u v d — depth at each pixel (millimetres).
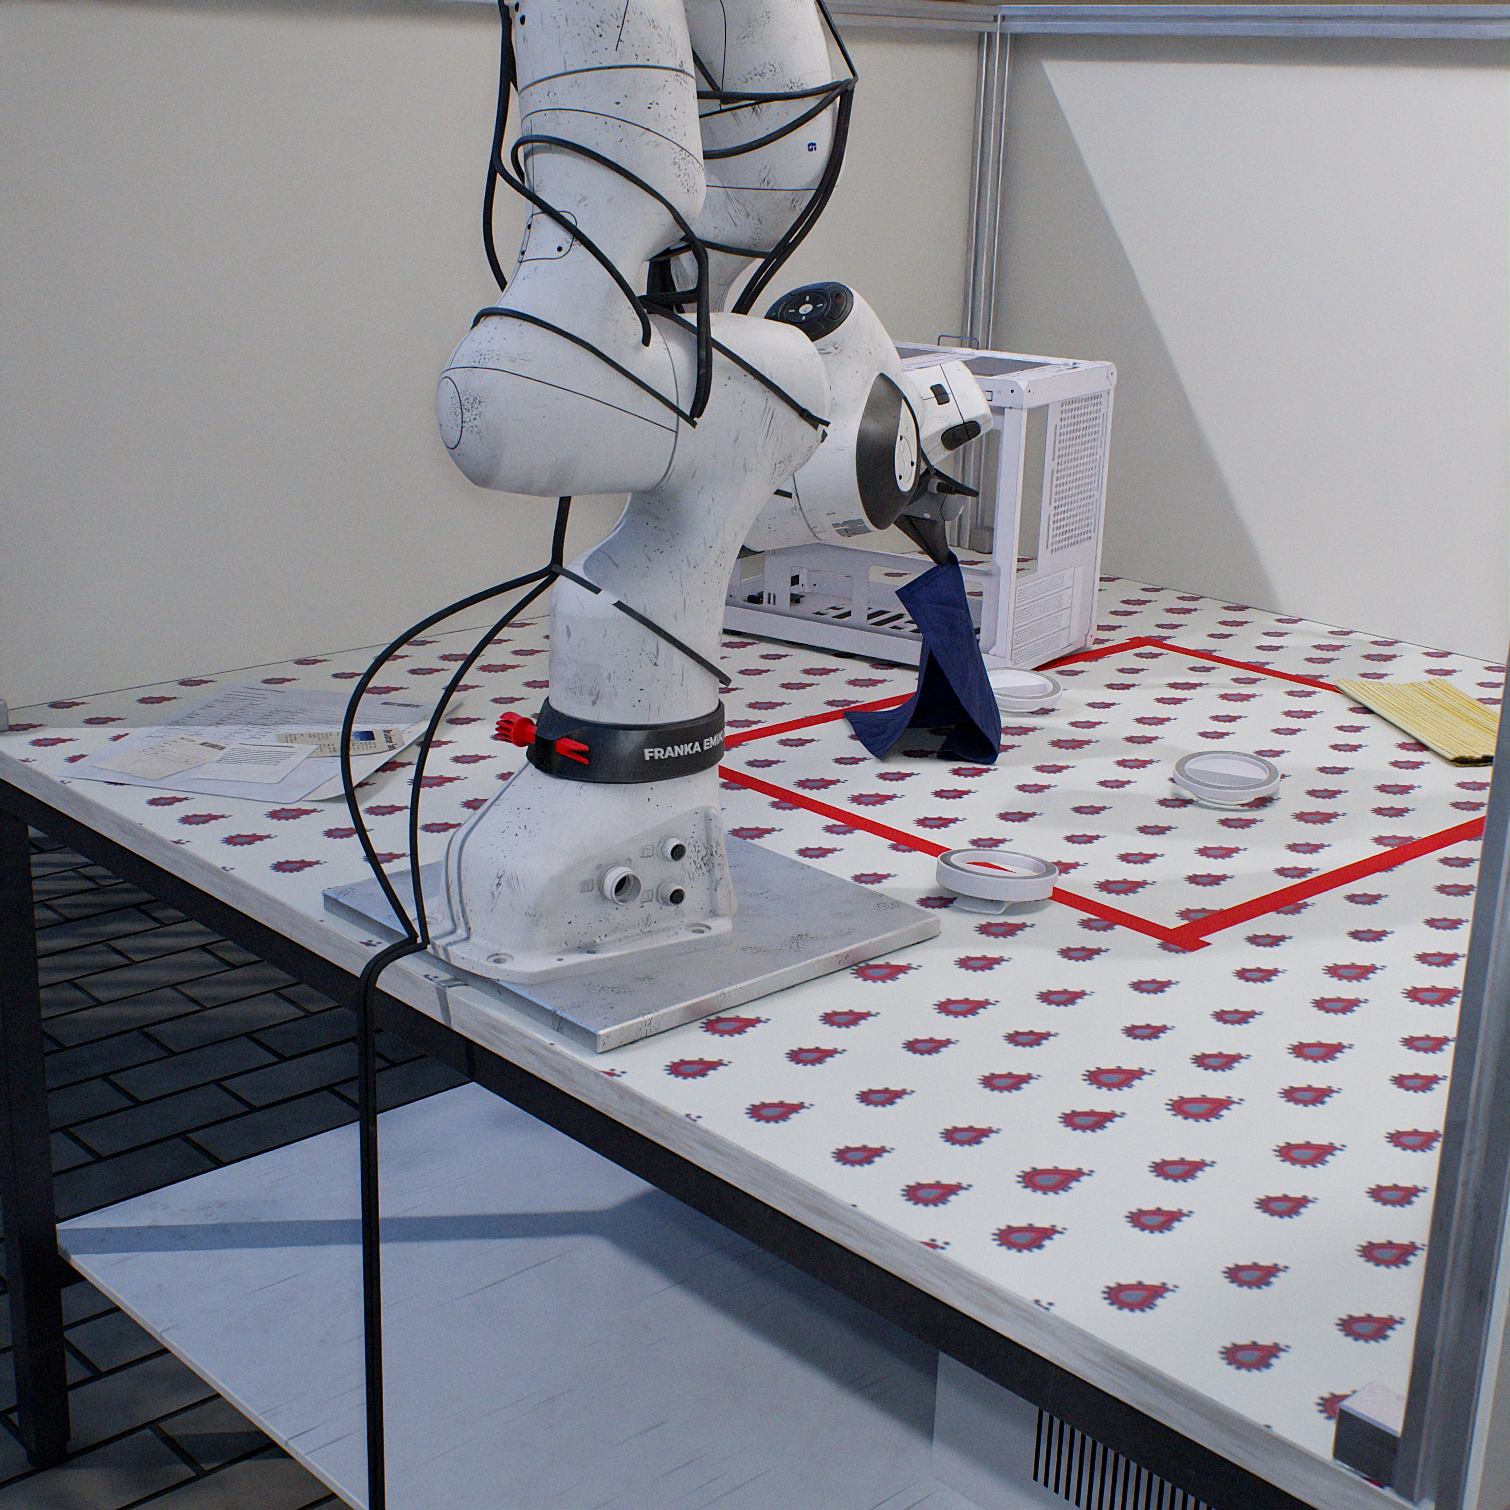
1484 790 1801
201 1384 2186
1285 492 2357
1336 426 2297
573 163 1302
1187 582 2473
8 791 1812
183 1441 2094
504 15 1347
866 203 2456
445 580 2180
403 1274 1968
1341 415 2290
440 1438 1734
